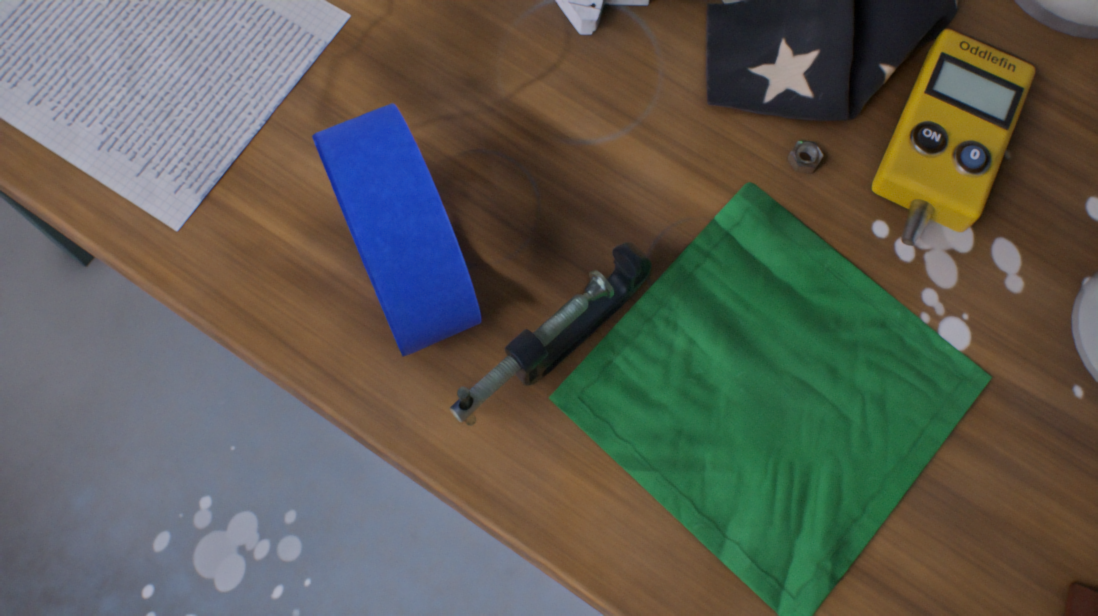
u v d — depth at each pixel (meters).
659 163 0.582
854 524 0.512
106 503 1.387
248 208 0.565
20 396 1.435
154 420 1.428
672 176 0.579
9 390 1.438
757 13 0.609
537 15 0.615
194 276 0.550
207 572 1.359
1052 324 0.554
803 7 0.587
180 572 1.358
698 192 0.576
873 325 0.549
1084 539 0.514
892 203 0.577
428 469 0.517
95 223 0.560
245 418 1.433
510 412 0.529
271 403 1.441
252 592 1.351
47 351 1.459
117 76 0.591
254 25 0.606
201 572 1.359
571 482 0.517
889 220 0.573
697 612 0.496
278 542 1.375
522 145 0.584
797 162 0.576
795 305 0.552
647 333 0.545
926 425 0.531
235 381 1.451
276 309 0.545
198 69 0.595
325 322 0.543
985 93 0.573
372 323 0.544
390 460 0.532
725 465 0.521
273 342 0.539
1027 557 0.510
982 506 0.518
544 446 0.523
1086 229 0.574
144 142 0.577
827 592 0.500
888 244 0.568
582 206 0.571
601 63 0.604
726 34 0.611
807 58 0.582
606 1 0.616
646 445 0.524
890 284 0.559
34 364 1.452
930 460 0.526
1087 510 0.519
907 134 0.563
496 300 0.550
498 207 0.569
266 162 0.575
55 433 1.418
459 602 1.354
